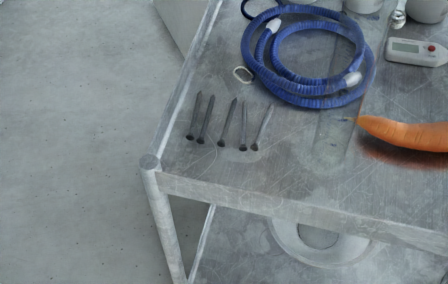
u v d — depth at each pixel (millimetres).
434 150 586
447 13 735
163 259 1247
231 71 691
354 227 547
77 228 1302
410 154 605
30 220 1318
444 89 664
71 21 1773
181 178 560
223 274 1058
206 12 718
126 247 1268
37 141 1469
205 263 1073
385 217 557
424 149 588
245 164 601
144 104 1542
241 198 561
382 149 610
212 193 569
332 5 767
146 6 1812
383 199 570
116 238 1283
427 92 661
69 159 1429
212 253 1086
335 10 760
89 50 1686
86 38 1720
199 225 1299
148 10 1799
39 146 1458
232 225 1124
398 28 733
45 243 1279
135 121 1504
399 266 1060
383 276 1048
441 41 716
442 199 568
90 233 1293
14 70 1639
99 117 1516
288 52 710
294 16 754
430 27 734
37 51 1688
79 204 1343
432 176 586
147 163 564
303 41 722
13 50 1694
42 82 1605
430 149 586
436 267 1057
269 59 703
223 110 651
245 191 545
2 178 1396
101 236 1287
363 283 1041
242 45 699
